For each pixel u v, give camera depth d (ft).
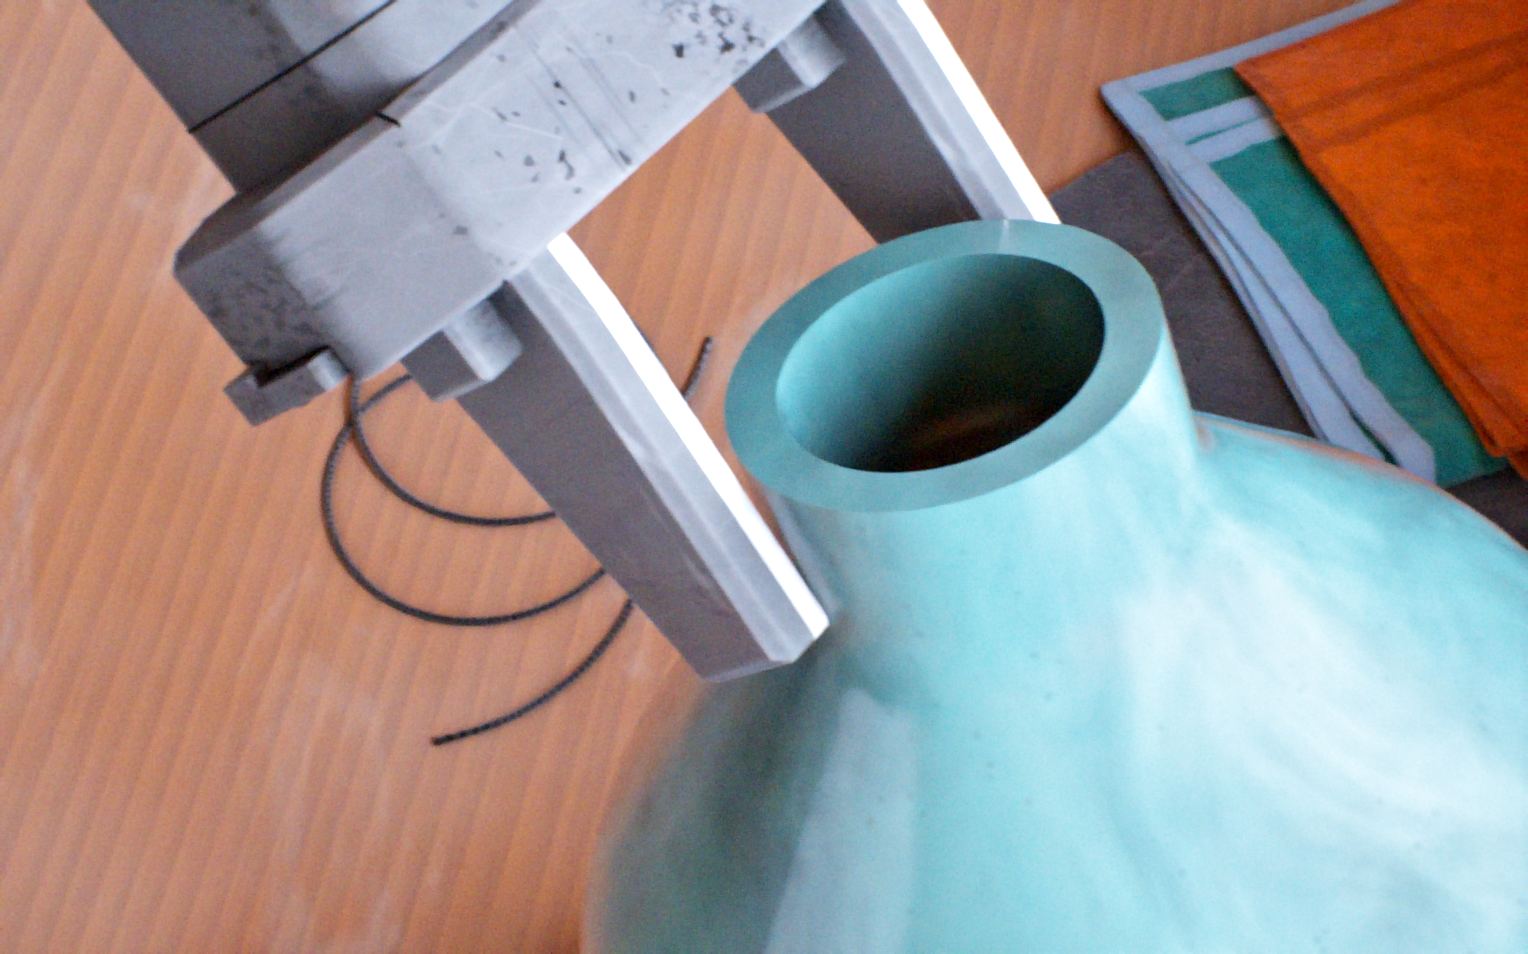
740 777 1.563
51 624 2.841
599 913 1.654
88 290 3.016
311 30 1.398
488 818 2.760
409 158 1.382
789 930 1.530
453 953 2.698
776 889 1.536
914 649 1.484
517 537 2.898
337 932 2.705
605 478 1.488
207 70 1.456
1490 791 1.519
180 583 2.865
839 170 1.628
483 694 2.819
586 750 2.795
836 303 1.551
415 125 1.381
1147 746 1.479
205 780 2.770
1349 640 1.523
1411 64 3.086
